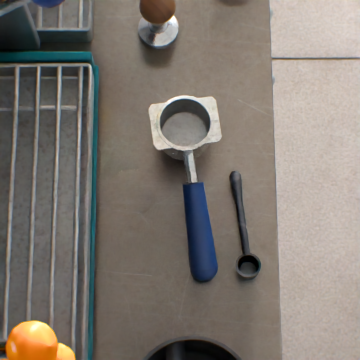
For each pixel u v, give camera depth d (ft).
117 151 3.147
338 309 5.972
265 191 3.112
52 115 3.063
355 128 6.334
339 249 6.087
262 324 2.983
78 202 2.877
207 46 3.264
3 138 3.038
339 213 6.158
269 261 3.043
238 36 3.276
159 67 3.238
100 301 2.998
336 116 6.357
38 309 2.877
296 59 6.485
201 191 2.935
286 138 6.306
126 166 3.131
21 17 2.940
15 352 1.524
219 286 3.017
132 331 2.971
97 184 3.112
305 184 6.213
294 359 5.876
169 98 3.205
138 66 3.238
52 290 2.795
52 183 2.901
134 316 2.985
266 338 2.970
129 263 3.035
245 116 3.189
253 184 3.119
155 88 3.215
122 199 3.098
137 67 3.237
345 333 5.928
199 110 3.029
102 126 3.172
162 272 3.028
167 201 3.098
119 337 2.965
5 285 2.796
